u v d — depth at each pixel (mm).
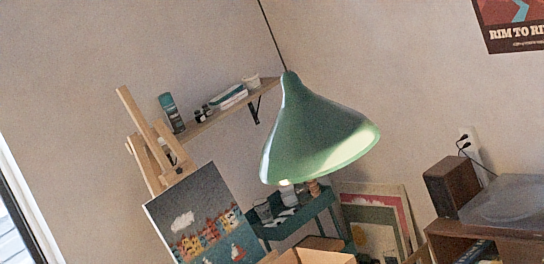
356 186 5363
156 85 4853
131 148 4372
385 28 4675
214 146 5062
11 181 4486
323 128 2678
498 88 4360
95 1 4654
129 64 4762
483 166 4641
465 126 4598
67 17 4566
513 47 4195
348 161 2648
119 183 4723
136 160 4781
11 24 4402
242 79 5056
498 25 4196
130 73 4765
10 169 4485
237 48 5156
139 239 4789
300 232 5408
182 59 4947
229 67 5123
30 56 4454
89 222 4626
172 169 4378
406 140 4939
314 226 5470
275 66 5310
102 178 4668
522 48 4164
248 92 5046
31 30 4459
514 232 4098
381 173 5197
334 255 3368
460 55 4424
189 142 4968
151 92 4835
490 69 4341
